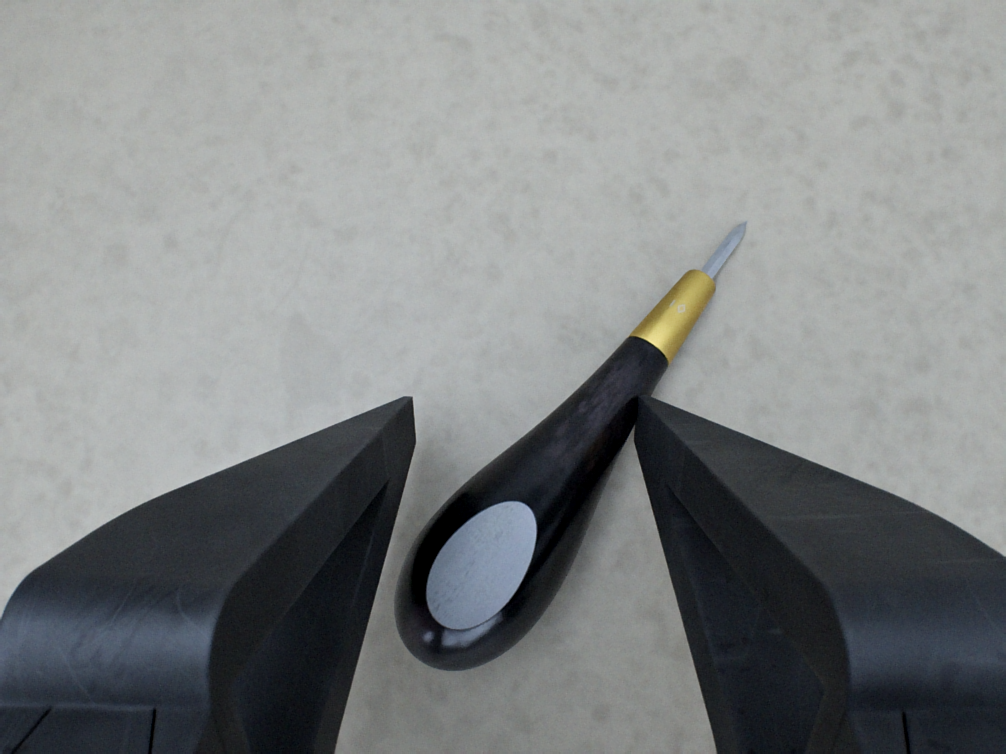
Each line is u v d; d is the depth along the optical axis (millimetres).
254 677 107
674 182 164
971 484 148
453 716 144
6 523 154
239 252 164
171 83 173
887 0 170
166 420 157
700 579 117
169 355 160
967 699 70
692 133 166
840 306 157
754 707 103
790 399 153
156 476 155
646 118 167
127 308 163
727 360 155
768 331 156
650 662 144
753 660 108
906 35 168
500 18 173
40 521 154
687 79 168
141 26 177
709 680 110
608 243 161
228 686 75
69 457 157
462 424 155
